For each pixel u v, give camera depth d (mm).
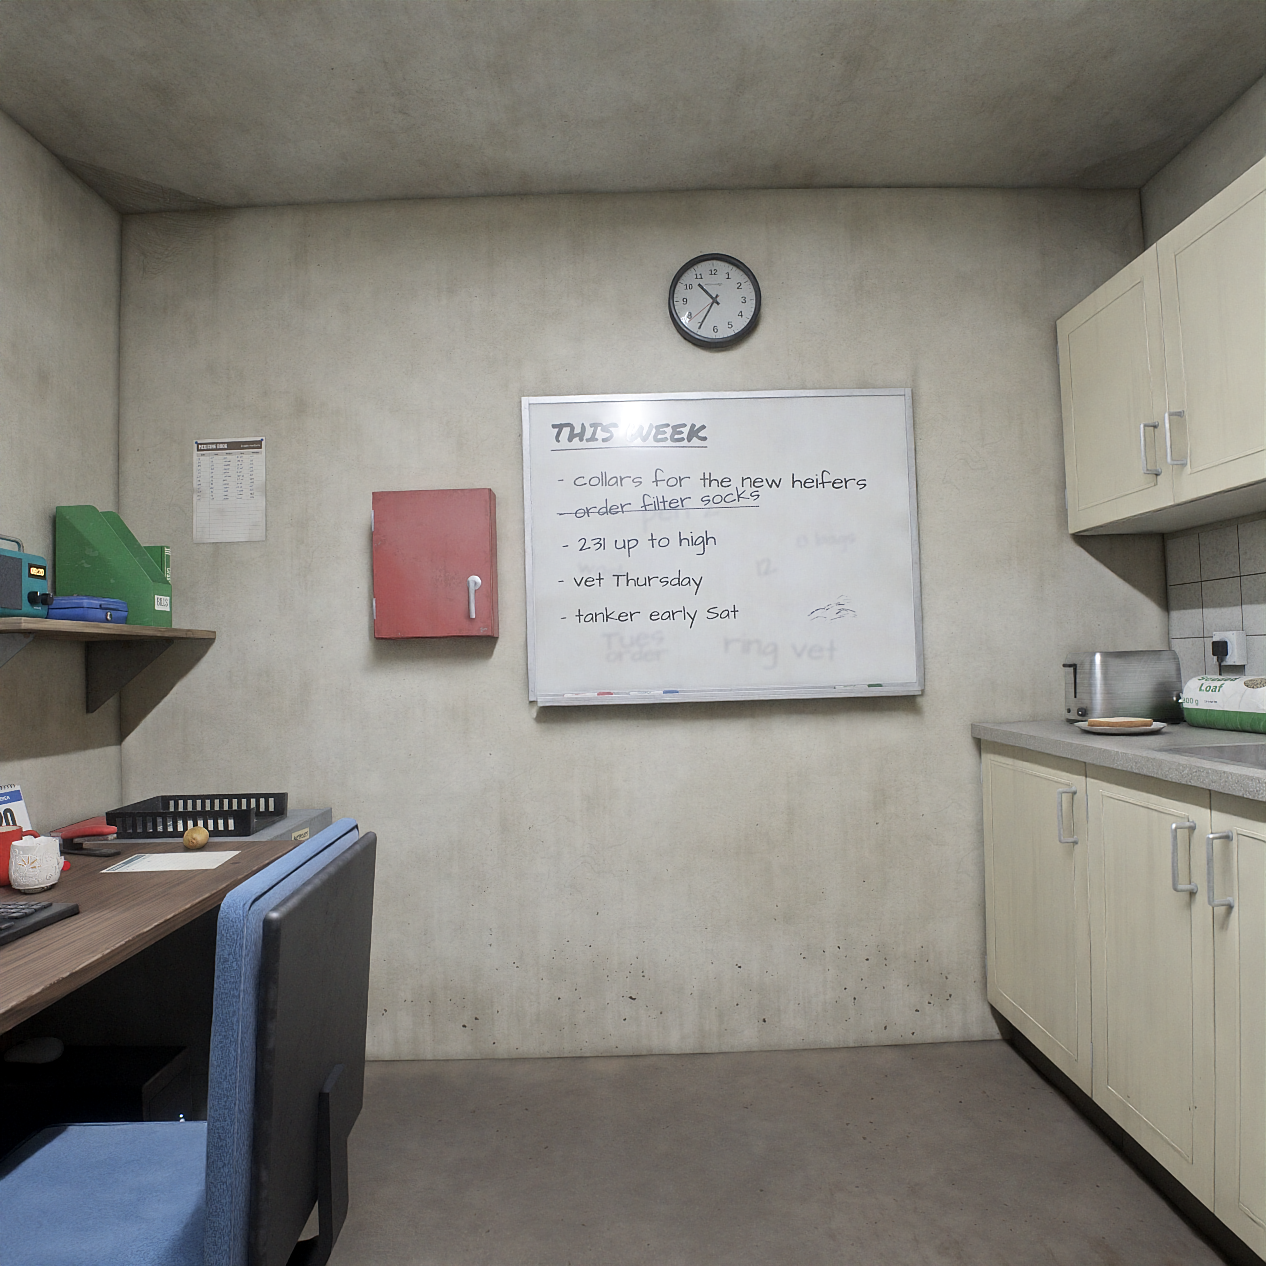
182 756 2354
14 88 1826
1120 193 2408
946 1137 1869
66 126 1976
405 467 2379
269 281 2393
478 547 2261
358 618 2366
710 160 2255
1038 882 2013
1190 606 2263
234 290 2392
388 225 2398
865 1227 1577
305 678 2361
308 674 2361
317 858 1001
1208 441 1754
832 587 2358
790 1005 2340
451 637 2284
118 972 1837
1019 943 2118
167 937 1840
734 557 2360
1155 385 1928
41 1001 958
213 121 1999
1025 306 2397
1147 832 1571
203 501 2371
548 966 2341
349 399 2384
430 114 2019
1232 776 1302
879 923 2347
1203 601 2209
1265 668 1988
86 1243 901
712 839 2352
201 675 2360
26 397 1993
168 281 2392
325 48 1774
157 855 1664
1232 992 1336
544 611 2354
